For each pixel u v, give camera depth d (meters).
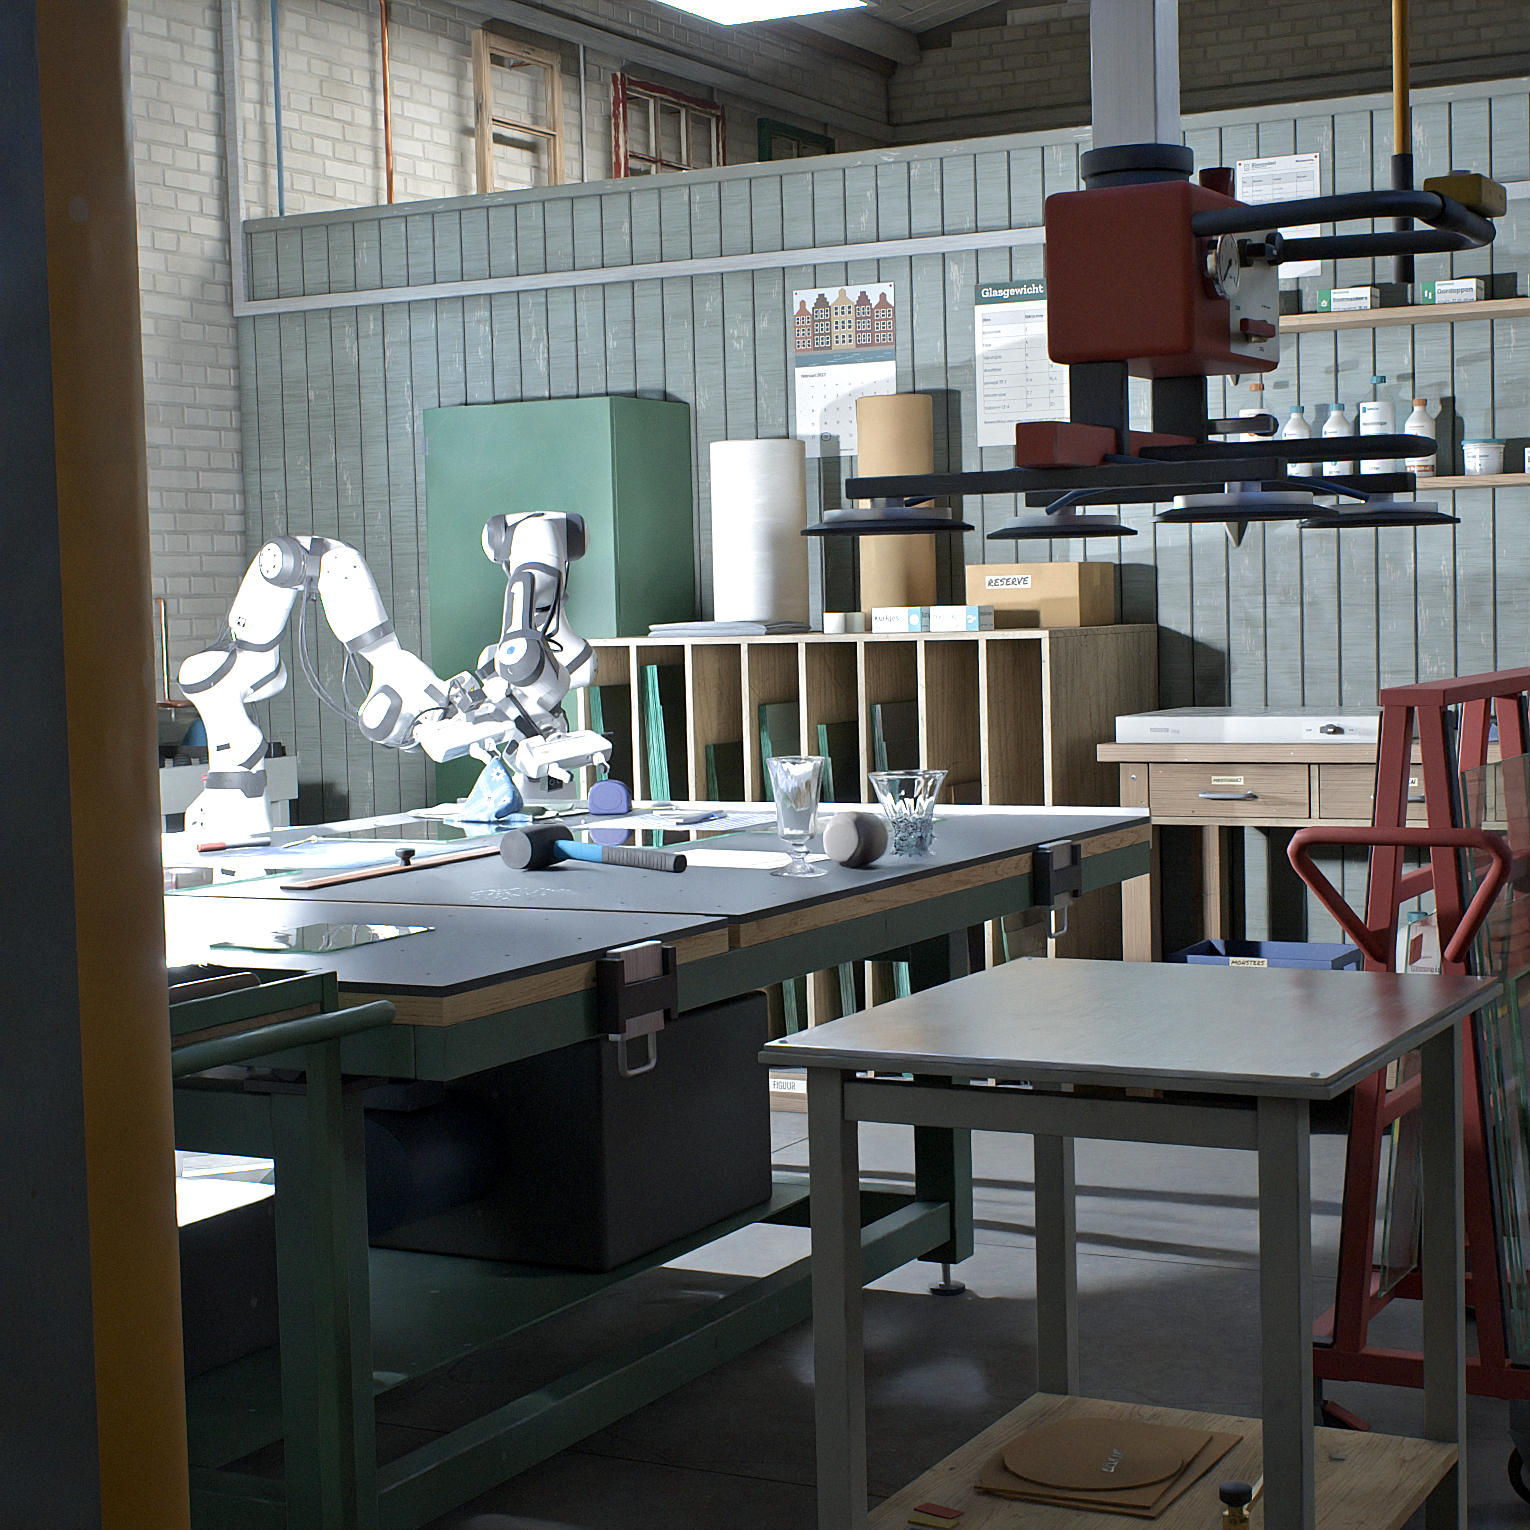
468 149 9.236
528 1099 4.367
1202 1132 2.580
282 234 8.045
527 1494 3.811
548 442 7.160
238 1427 3.563
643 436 7.215
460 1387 4.343
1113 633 6.565
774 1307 4.212
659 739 6.719
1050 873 4.338
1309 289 6.606
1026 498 3.195
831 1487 2.791
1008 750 6.394
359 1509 3.247
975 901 4.147
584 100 9.852
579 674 5.784
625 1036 3.185
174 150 7.898
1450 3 10.971
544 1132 4.357
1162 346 2.716
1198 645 6.803
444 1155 4.248
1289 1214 2.540
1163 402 2.996
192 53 7.961
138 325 1.380
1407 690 3.636
